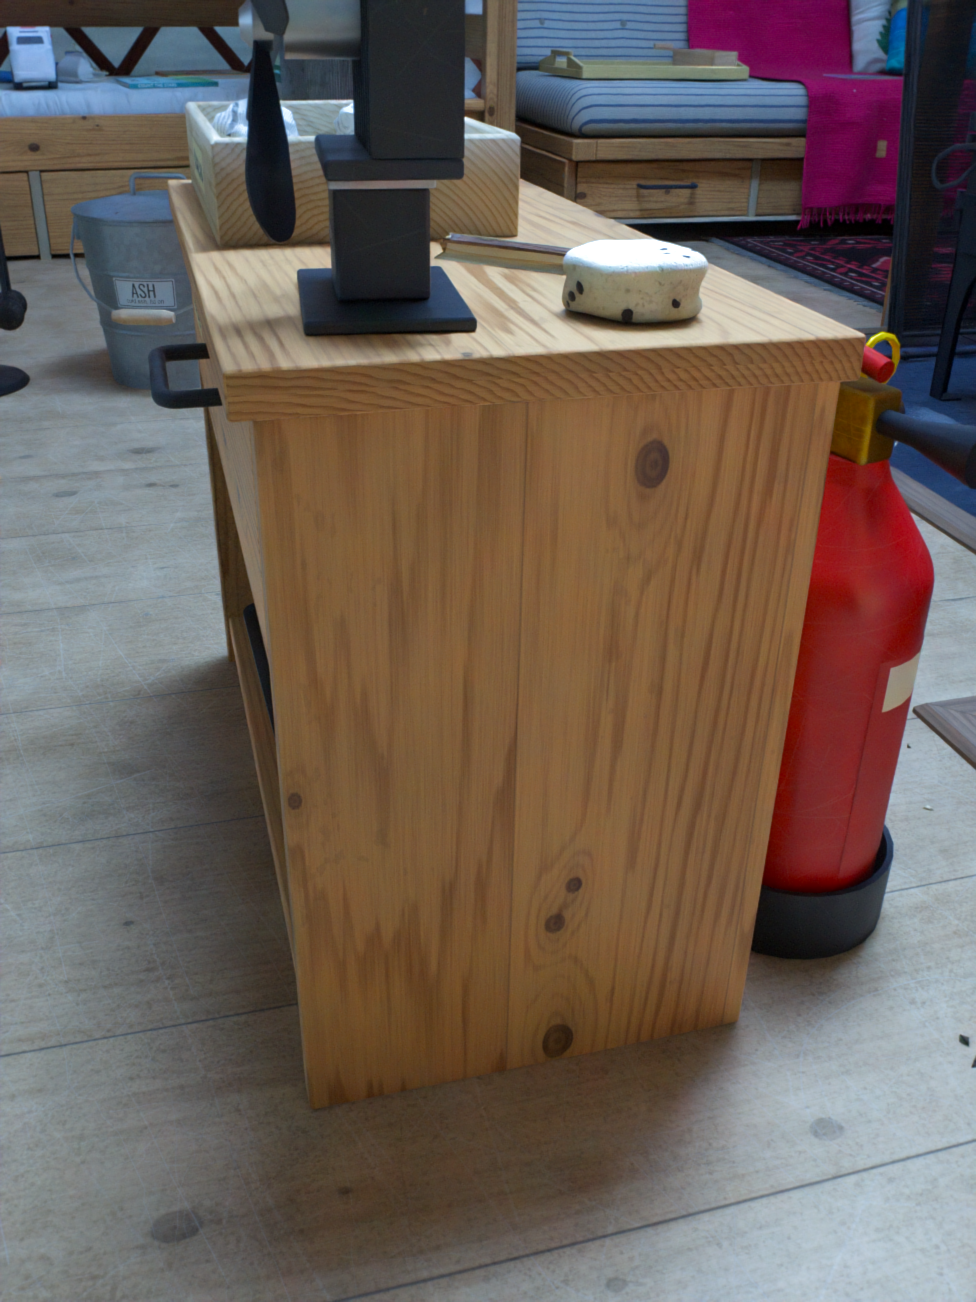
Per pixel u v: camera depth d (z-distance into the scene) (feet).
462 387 1.502
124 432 5.263
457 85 1.460
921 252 6.611
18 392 5.778
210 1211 1.893
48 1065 2.148
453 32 1.431
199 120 2.365
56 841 2.721
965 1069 2.171
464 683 1.741
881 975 2.383
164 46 12.184
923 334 6.640
